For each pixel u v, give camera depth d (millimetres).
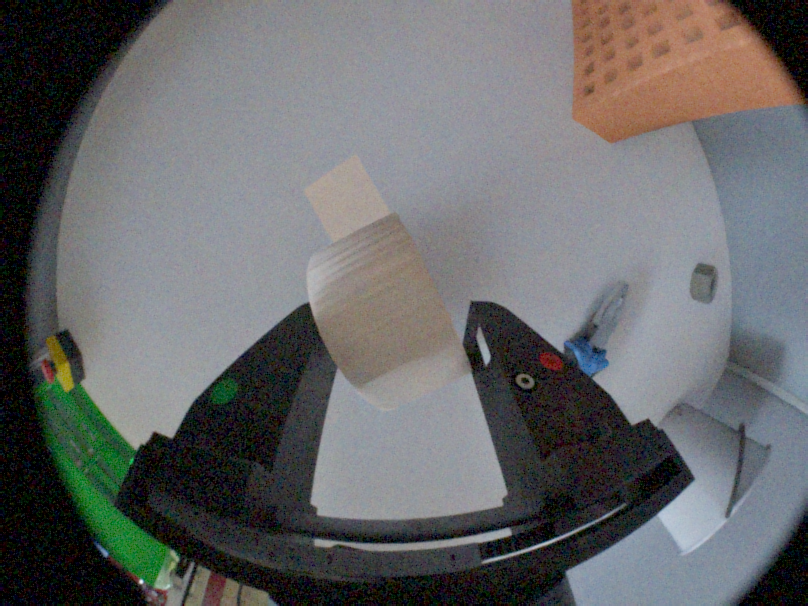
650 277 200
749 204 147
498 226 156
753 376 291
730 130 106
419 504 232
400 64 109
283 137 110
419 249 151
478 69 118
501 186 148
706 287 197
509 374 66
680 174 173
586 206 163
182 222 106
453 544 298
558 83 128
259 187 117
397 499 222
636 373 240
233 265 127
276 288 139
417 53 107
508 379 64
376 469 200
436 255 154
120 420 118
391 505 225
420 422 190
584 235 170
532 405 56
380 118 120
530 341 80
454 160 138
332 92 107
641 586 196
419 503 231
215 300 129
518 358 72
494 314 94
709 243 217
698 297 218
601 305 180
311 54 92
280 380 53
